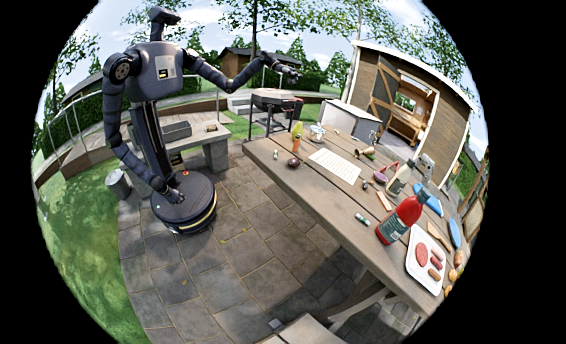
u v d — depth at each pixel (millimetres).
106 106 280
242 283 698
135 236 780
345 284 653
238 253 874
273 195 1349
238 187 1395
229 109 3411
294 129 637
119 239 693
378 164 583
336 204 374
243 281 711
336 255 862
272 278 740
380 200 380
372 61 2216
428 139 1656
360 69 2607
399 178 359
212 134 1277
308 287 677
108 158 1497
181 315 421
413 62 1165
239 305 568
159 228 910
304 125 3000
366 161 591
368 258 231
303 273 766
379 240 264
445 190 1396
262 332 413
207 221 951
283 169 487
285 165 507
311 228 1080
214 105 3274
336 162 550
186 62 538
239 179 1488
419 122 3031
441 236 168
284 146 617
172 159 1249
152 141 664
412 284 113
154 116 633
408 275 145
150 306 384
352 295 375
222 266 779
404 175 340
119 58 201
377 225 305
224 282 688
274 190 1403
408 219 190
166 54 402
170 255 760
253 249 910
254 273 764
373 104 2138
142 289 465
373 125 962
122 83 286
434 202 321
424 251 169
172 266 697
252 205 1235
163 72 426
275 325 456
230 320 471
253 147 588
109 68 191
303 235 1020
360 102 3021
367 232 291
